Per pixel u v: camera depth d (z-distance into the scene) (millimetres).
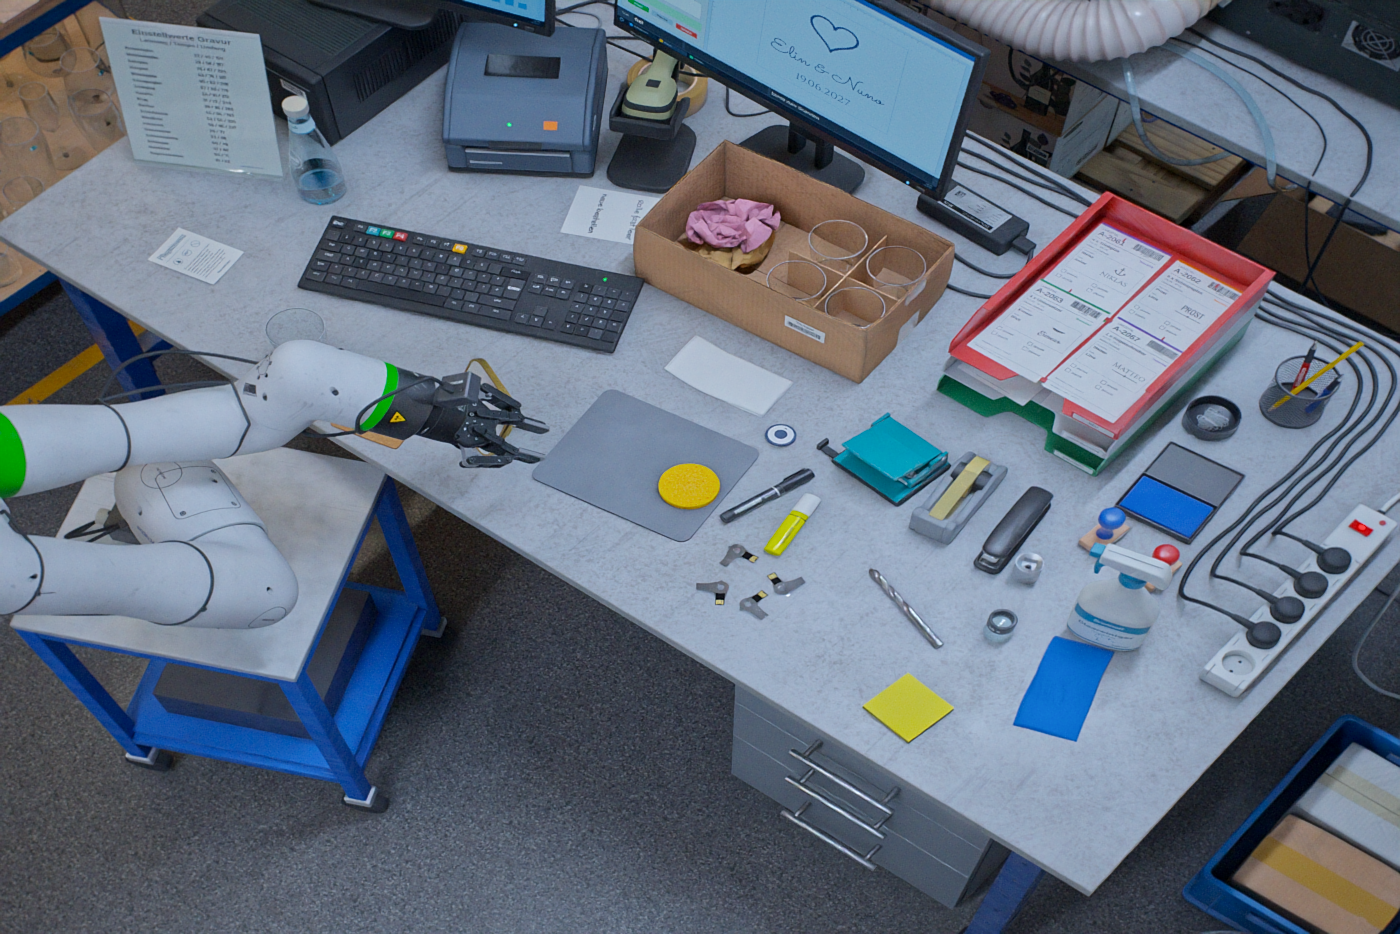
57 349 3941
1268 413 2909
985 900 2962
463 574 3700
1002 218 3037
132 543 2879
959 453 2878
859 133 2816
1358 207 3111
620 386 2933
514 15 2951
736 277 2856
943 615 2752
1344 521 2779
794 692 2695
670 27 2902
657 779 3504
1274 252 3880
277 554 2663
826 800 3103
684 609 2756
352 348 2964
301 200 3098
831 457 2870
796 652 2724
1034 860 2591
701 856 3436
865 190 3109
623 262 3041
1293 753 3530
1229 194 3971
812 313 2826
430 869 3423
